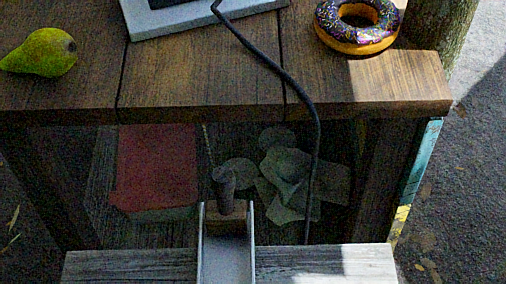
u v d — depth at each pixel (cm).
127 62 66.9
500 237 151.6
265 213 104.1
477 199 159.3
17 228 156.1
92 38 69.8
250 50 67.3
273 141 113.7
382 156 73.0
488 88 186.6
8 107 62.7
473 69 192.0
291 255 59.0
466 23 64.9
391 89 63.4
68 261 59.1
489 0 215.9
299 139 115.1
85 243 90.2
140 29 68.1
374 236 89.9
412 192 76.9
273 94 63.2
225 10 70.1
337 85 63.9
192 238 101.1
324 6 68.0
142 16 69.7
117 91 64.4
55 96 63.6
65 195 81.1
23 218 158.1
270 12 72.4
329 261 58.5
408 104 62.7
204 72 65.6
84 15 72.7
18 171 74.2
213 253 57.0
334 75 64.9
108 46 68.8
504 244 150.2
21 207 160.4
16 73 66.1
